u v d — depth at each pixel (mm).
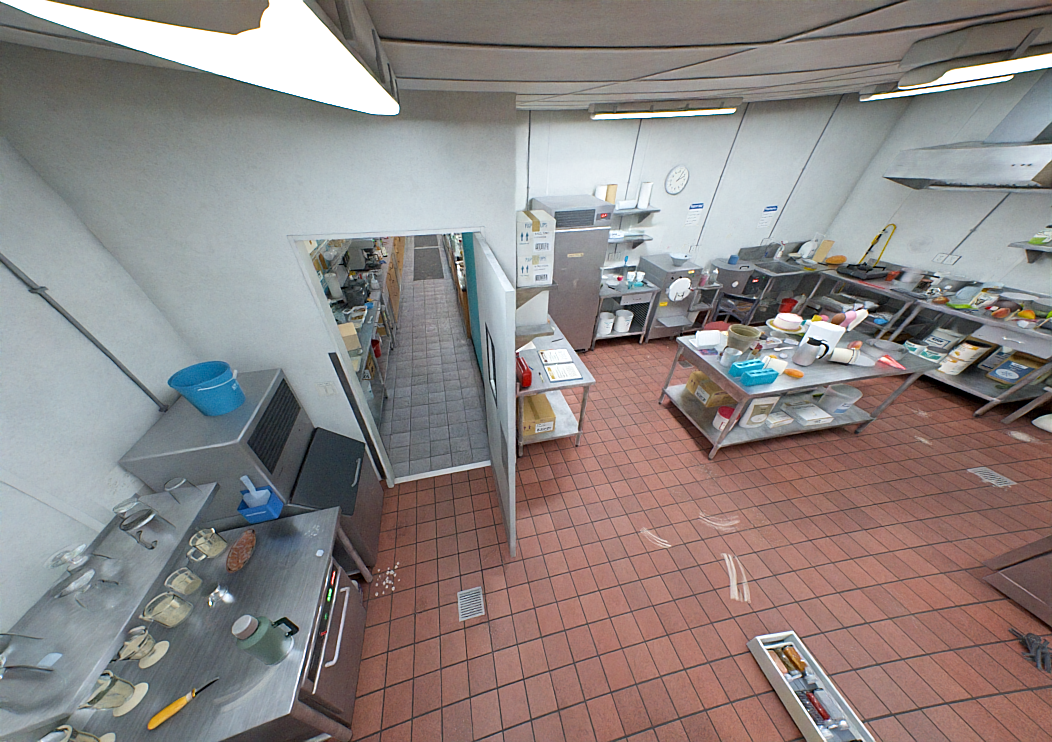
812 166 4618
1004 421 3697
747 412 3177
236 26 133
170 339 1795
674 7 466
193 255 1648
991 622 2325
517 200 3996
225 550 1727
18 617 1179
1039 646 2210
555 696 1949
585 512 2817
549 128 3644
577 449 3363
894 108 4437
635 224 4513
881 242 4757
